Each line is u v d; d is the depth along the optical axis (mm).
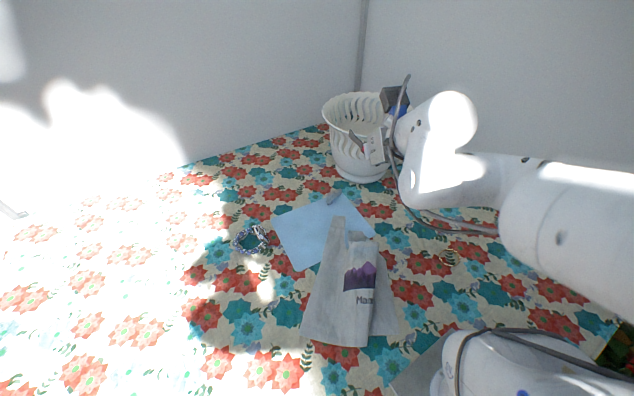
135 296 668
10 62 645
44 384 535
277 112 1139
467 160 318
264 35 920
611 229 137
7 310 640
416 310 649
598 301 152
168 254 758
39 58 667
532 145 730
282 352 580
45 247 771
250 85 1002
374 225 842
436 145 308
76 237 798
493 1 682
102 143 856
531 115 705
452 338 341
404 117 378
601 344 597
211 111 983
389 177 1014
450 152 318
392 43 1011
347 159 887
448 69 856
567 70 609
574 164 665
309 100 1190
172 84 861
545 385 216
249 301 662
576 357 299
